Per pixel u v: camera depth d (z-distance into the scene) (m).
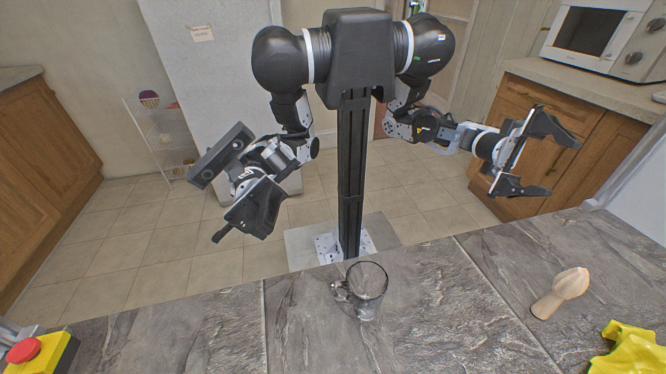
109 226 1.786
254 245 1.618
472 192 1.906
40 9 1.499
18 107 1.502
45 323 1.288
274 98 0.534
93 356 0.506
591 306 0.548
